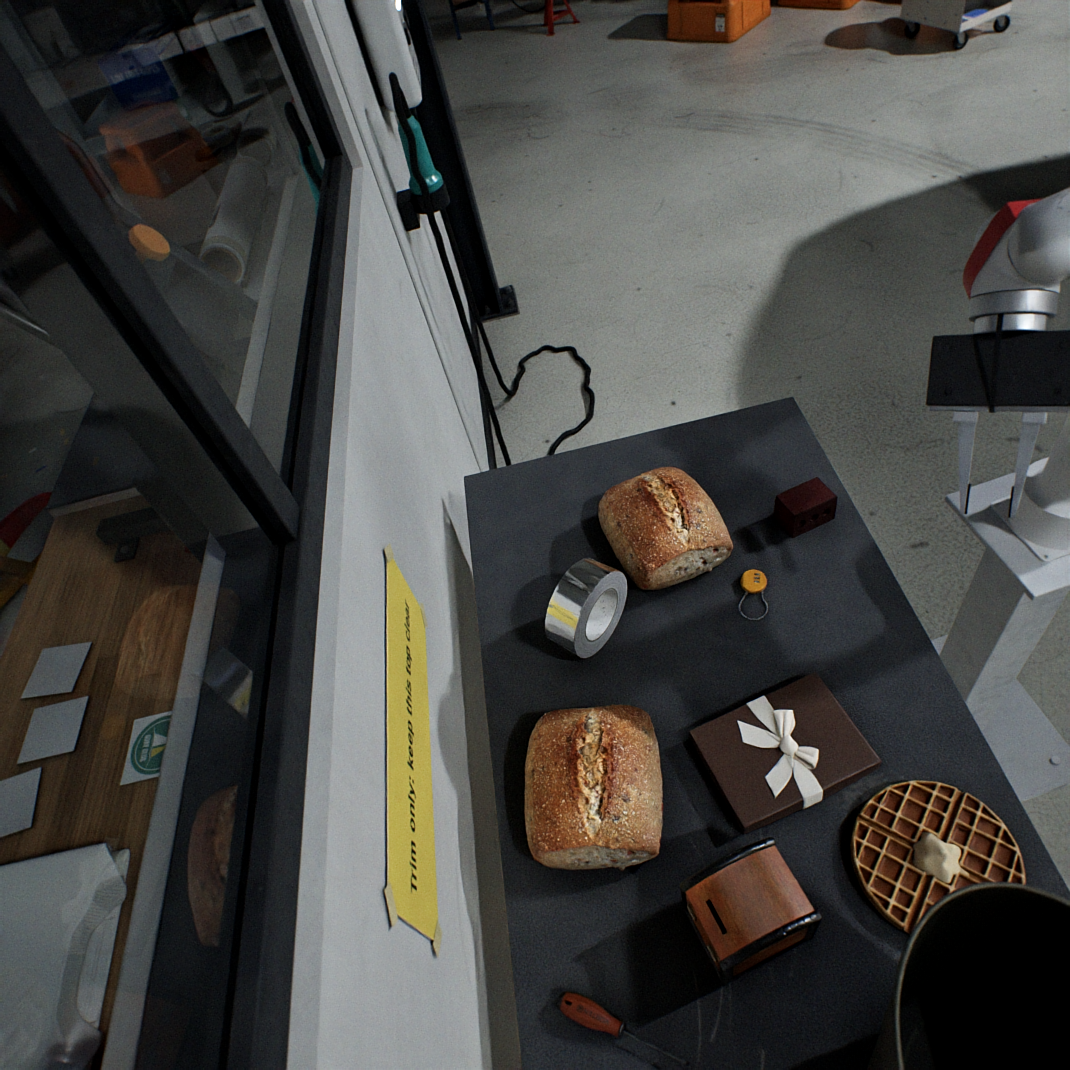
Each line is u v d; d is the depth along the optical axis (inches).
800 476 47.27
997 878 30.76
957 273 104.12
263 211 75.41
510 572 47.02
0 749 44.10
